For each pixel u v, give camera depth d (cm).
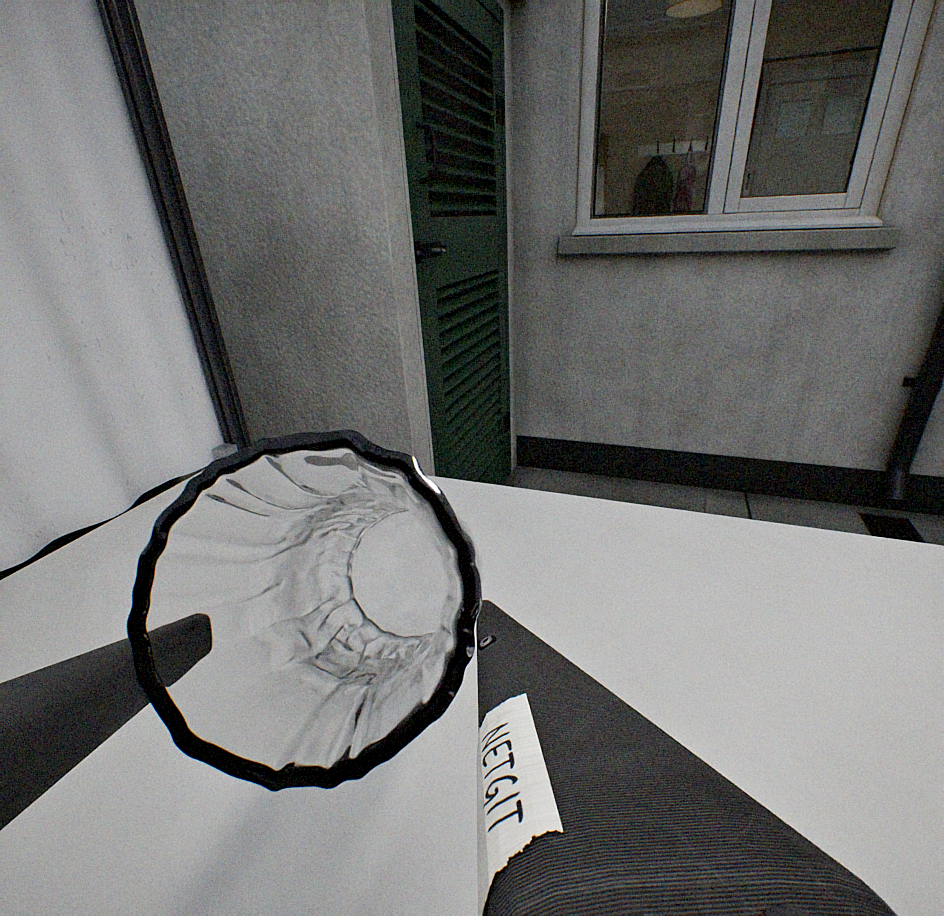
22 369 58.6
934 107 147.4
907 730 37.2
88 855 31.8
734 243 173.3
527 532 62.4
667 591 51.8
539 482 229.5
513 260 204.1
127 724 40.2
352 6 97.0
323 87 105.1
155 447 76.5
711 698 40.3
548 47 171.5
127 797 35.0
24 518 61.1
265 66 107.2
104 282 66.5
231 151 117.9
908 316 170.5
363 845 31.7
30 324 58.4
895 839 30.9
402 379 129.2
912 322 170.8
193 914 28.9
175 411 77.4
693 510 203.2
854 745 36.4
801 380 189.5
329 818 33.3
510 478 234.1
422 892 29.4
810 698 39.9
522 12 169.7
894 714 38.4
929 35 142.8
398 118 112.3
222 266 132.6
